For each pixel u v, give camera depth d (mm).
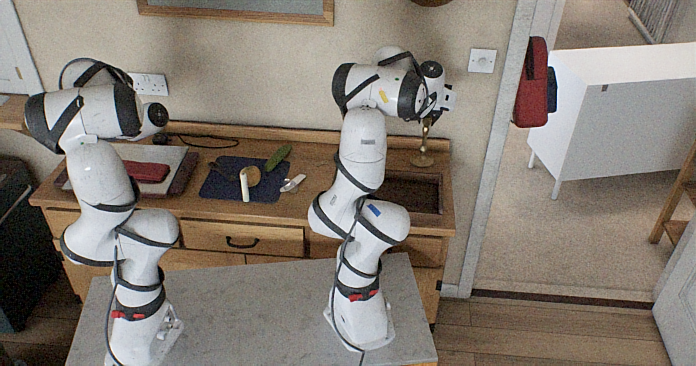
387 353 1487
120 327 1417
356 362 1462
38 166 2360
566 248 2929
